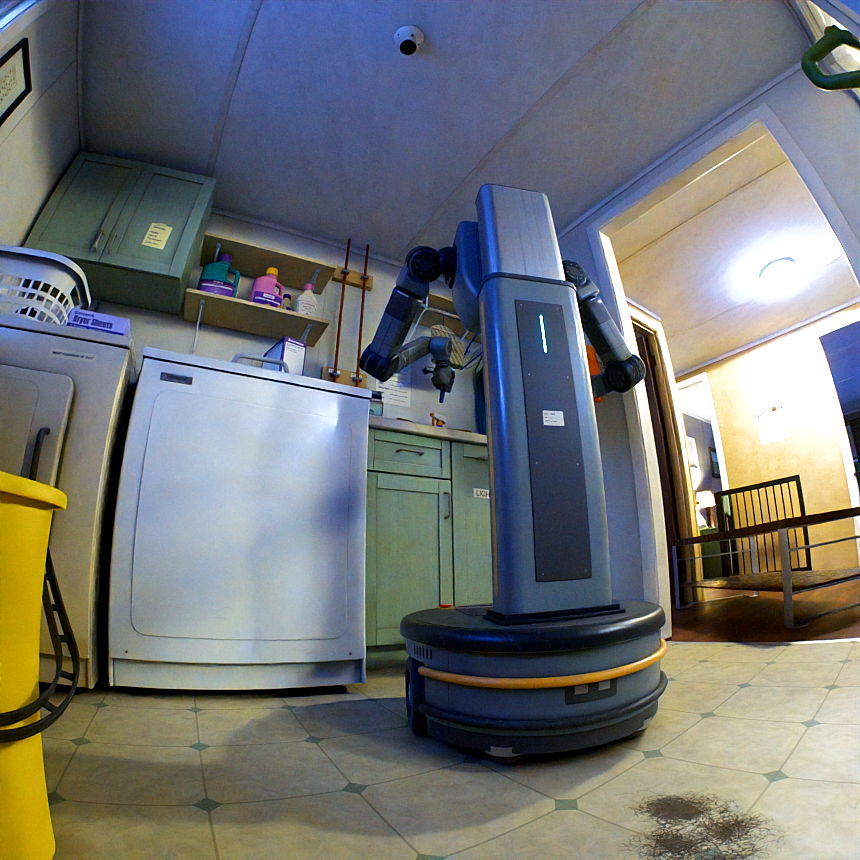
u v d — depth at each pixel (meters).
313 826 0.418
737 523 3.360
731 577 2.252
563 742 0.596
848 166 0.953
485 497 1.726
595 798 0.473
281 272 2.030
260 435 1.122
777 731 0.530
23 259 0.832
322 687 1.115
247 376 1.147
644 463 1.687
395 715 0.905
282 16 1.087
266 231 2.163
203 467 1.018
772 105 1.185
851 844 0.197
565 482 0.835
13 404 0.728
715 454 5.504
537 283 0.979
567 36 1.196
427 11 1.125
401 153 1.804
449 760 0.654
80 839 0.259
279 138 1.655
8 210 1.006
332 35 1.197
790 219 1.940
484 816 0.458
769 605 1.845
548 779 0.554
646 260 2.512
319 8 1.079
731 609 1.977
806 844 0.234
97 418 0.865
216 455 1.044
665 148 1.666
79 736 0.511
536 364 0.906
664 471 2.802
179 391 1.031
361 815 0.458
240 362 1.919
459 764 0.636
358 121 1.612
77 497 0.797
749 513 3.275
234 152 1.691
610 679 0.634
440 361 1.773
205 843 0.334
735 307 2.917
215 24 1.059
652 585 1.546
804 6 0.709
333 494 1.190
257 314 1.822
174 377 1.030
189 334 1.812
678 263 2.505
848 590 1.665
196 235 1.658
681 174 1.632
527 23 1.159
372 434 1.528
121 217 1.438
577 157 1.794
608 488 1.843
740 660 1.029
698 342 3.506
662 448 2.844
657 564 1.561
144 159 1.610
